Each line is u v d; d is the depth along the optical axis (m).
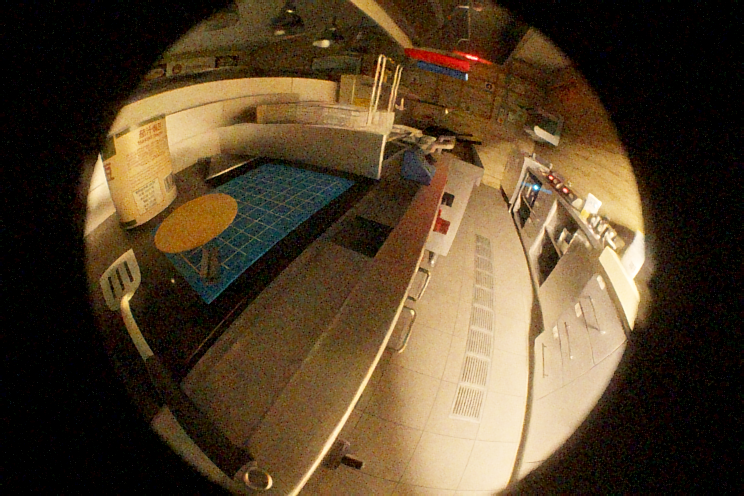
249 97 0.532
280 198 0.297
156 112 0.304
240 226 0.236
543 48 0.999
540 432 0.426
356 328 0.154
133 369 0.073
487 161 3.248
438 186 0.409
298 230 0.246
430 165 0.413
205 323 0.135
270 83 0.675
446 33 1.491
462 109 2.859
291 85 0.788
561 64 1.063
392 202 0.395
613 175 0.705
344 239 0.335
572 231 1.225
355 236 0.379
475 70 2.336
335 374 0.123
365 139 0.353
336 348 0.139
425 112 3.242
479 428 0.652
